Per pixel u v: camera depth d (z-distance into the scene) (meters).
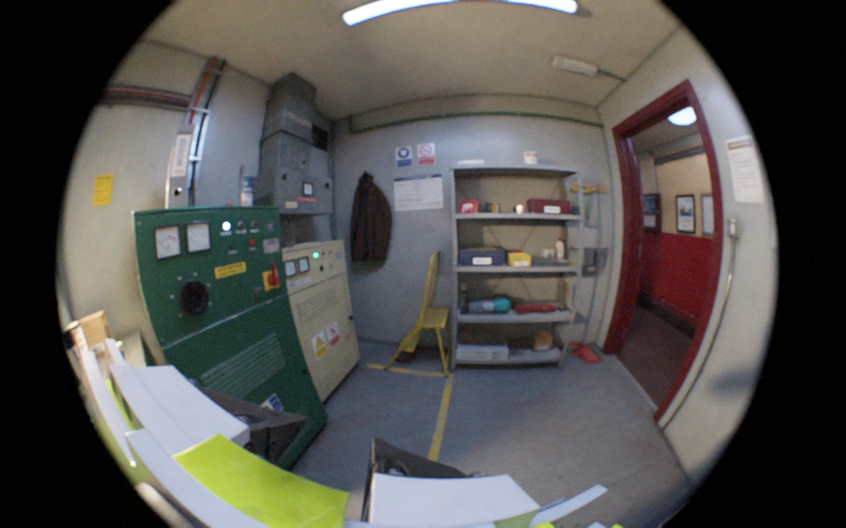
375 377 1.489
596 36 0.324
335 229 1.936
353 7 0.421
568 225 1.412
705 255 0.659
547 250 1.419
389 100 1.475
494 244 1.607
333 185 1.854
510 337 1.713
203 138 0.554
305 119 1.092
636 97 0.527
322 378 1.126
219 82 0.480
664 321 1.315
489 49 0.781
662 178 1.242
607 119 0.983
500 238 1.585
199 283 0.388
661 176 1.252
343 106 1.466
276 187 0.868
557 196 1.393
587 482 0.350
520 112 1.286
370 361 1.710
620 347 1.220
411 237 1.765
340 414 1.072
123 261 0.226
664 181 1.217
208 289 0.437
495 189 1.519
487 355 1.455
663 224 1.398
